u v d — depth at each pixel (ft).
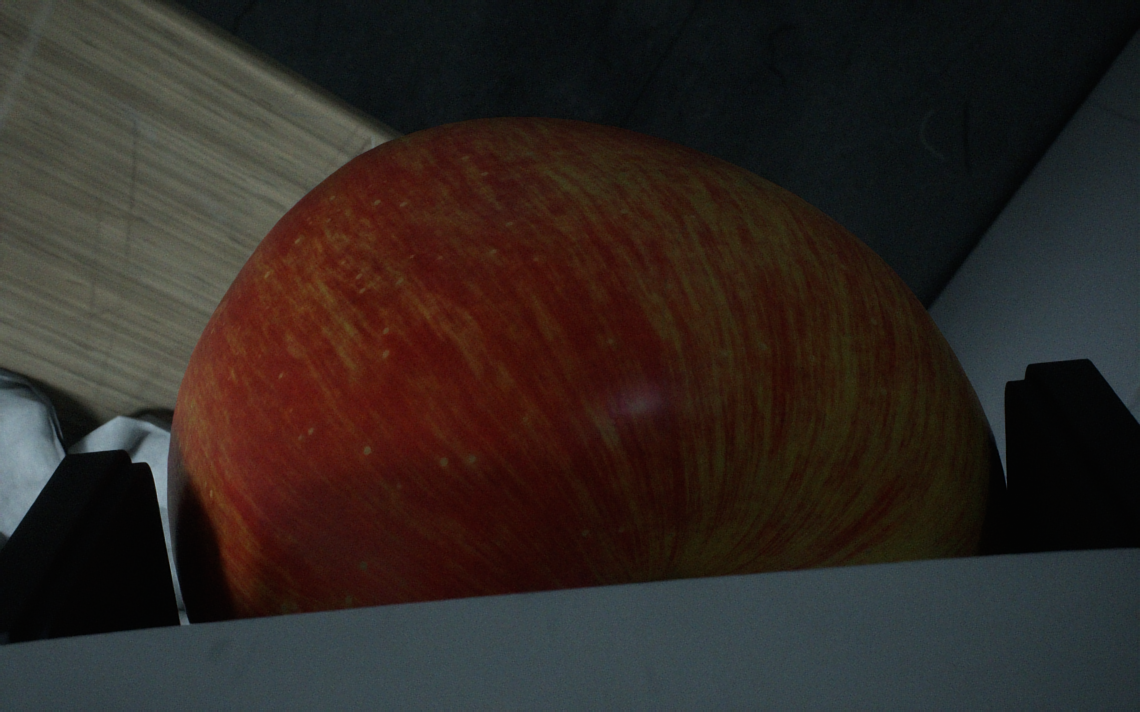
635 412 0.489
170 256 1.350
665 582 0.360
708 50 5.110
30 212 1.285
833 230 0.554
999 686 0.311
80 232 1.309
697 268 0.514
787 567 0.525
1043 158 5.869
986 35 5.587
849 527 0.516
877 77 5.446
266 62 1.332
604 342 0.496
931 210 5.774
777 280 0.519
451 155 0.581
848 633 0.332
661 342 0.497
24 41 1.234
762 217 0.540
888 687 0.314
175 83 1.298
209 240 1.360
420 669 0.337
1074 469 0.498
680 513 0.500
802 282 0.523
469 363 0.501
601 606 0.353
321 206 0.591
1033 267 5.719
